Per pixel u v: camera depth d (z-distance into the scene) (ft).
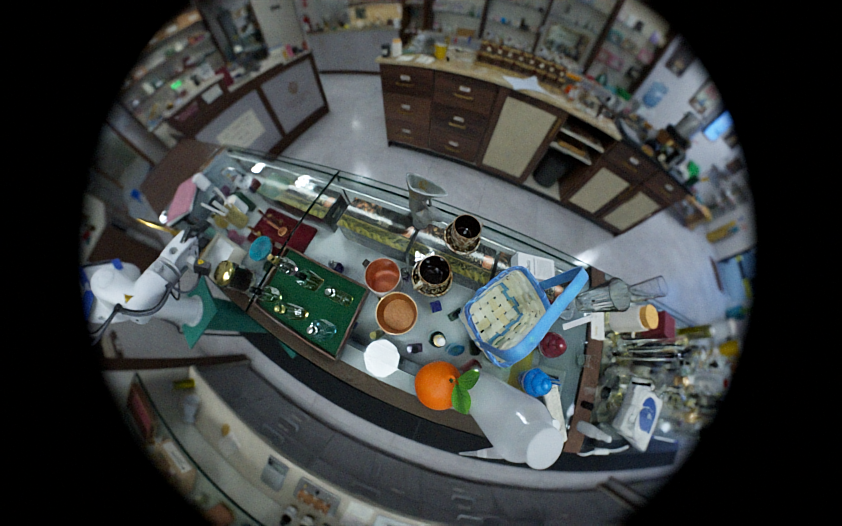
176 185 2.014
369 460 2.398
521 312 1.345
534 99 3.170
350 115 7.363
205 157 2.273
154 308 0.638
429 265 1.521
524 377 1.102
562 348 1.038
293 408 2.785
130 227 2.970
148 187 2.065
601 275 1.566
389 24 6.713
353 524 1.232
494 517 1.558
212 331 3.548
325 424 3.006
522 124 3.818
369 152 6.210
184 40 3.120
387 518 1.305
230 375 2.550
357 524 1.238
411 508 1.590
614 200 4.057
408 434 3.032
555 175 4.715
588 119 2.871
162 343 2.310
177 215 1.650
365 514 1.325
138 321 0.545
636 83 4.621
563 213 5.433
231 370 2.699
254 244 1.487
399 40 3.286
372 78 9.437
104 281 0.390
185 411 1.400
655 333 1.122
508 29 5.929
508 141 4.394
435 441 2.976
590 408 0.984
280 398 2.911
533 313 1.235
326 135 6.711
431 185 1.291
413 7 6.261
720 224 5.014
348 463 2.136
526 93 3.116
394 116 5.035
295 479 1.453
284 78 4.717
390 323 1.344
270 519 0.952
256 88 4.015
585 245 4.968
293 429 2.307
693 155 4.985
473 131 4.569
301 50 4.581
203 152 2.352
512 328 1.263
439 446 2.929
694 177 2.171
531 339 0.643
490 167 5.388
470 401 0.919
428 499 1.836
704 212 4.517
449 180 5.724
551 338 1.132
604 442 2.624
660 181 2.806
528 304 1.267
